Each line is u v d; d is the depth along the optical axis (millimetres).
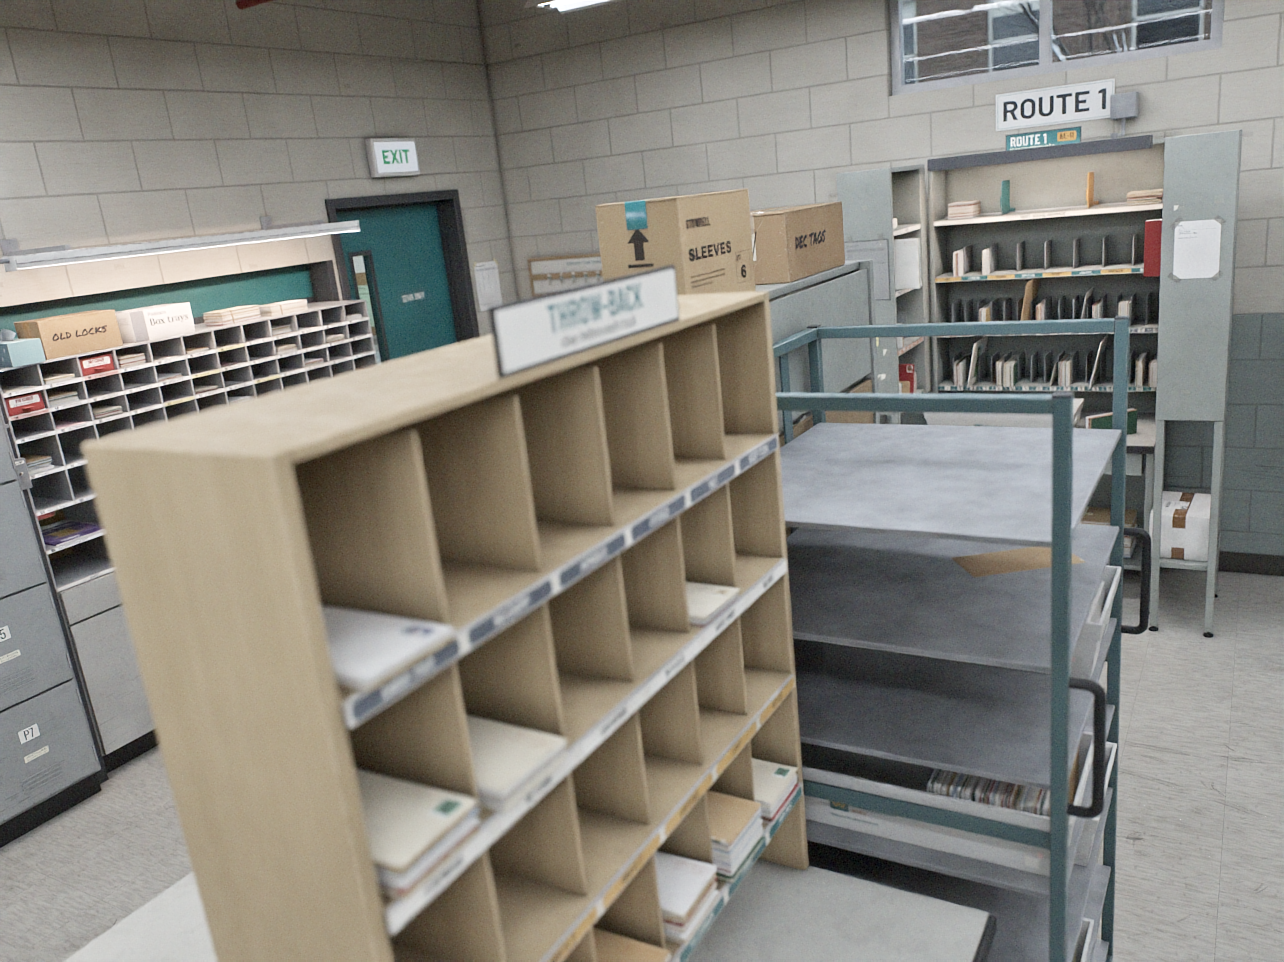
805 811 1916
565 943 1135
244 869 960
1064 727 1542
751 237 2157
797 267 2375
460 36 5796
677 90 5439
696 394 1449
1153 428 4434
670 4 5322
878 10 4814
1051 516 1464
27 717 3586
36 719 3613
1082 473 1787
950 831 1765
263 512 790
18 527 3526
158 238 4275
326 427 848
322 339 4786
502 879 1244
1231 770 3266
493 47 5939
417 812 975
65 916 3171
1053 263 4734
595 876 1231
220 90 4491
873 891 1720
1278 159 4196
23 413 3636
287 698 845
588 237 5981
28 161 3811
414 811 978
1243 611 4333
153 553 885
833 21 4932
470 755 1004
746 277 2151
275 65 4732
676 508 1304
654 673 1283
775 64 5134
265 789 902
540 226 6130
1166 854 2915
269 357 4514
